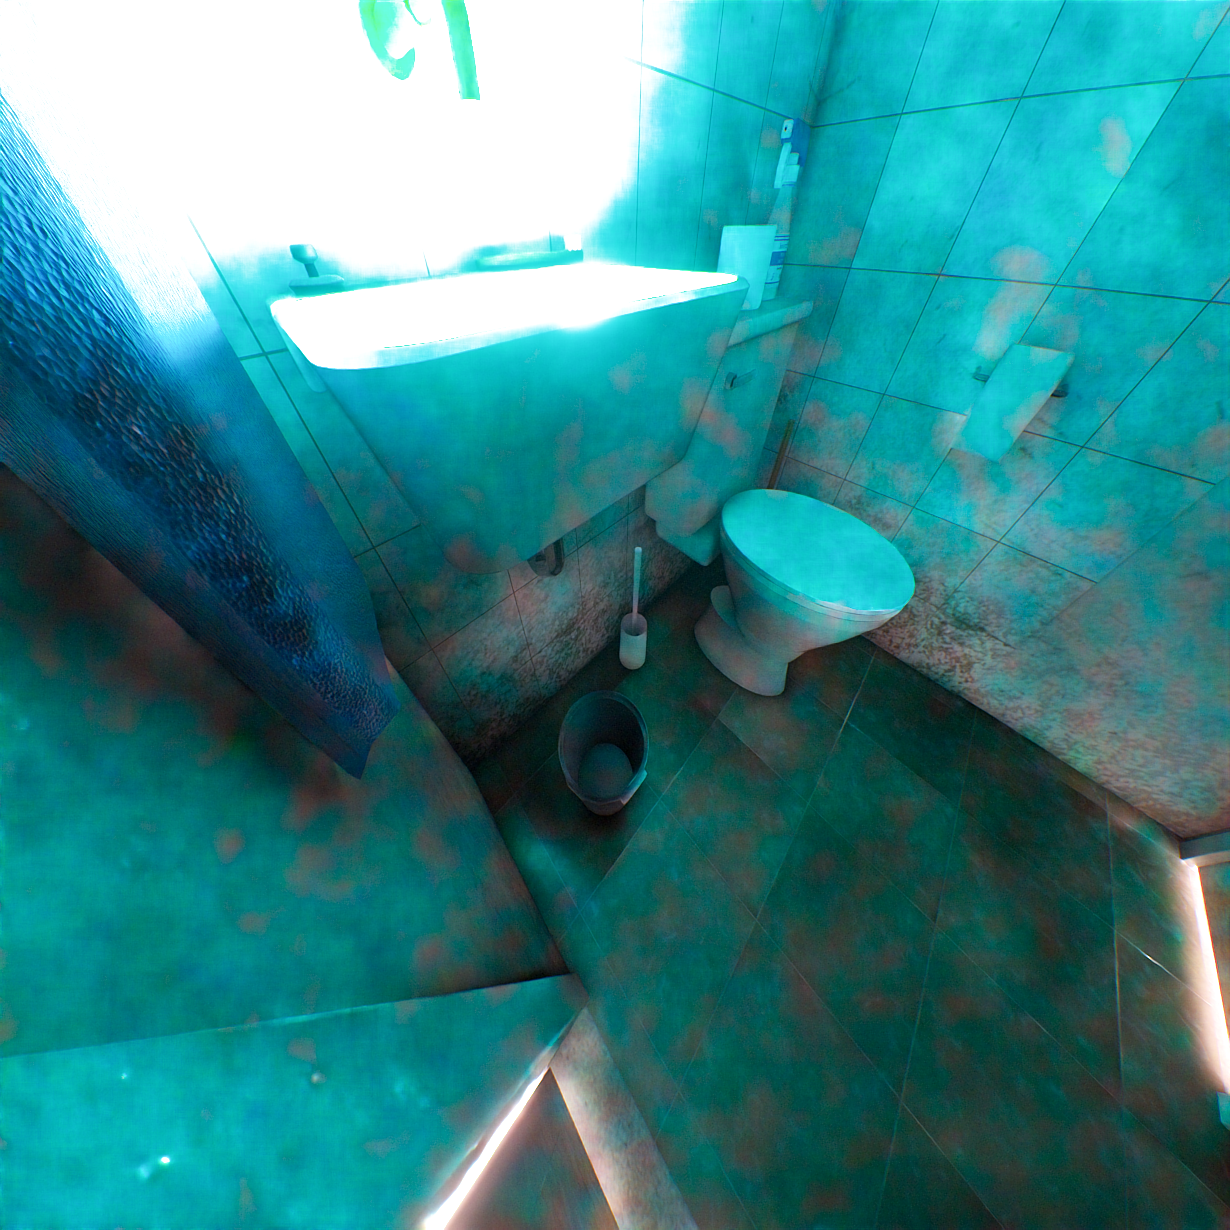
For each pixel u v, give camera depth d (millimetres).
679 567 1297
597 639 1069
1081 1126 519
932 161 630
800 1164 507
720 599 1037
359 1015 92
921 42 582
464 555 243
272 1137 58
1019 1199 481
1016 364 598
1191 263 488
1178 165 465
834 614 643
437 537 233
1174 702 687
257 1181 53
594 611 978
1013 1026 588
